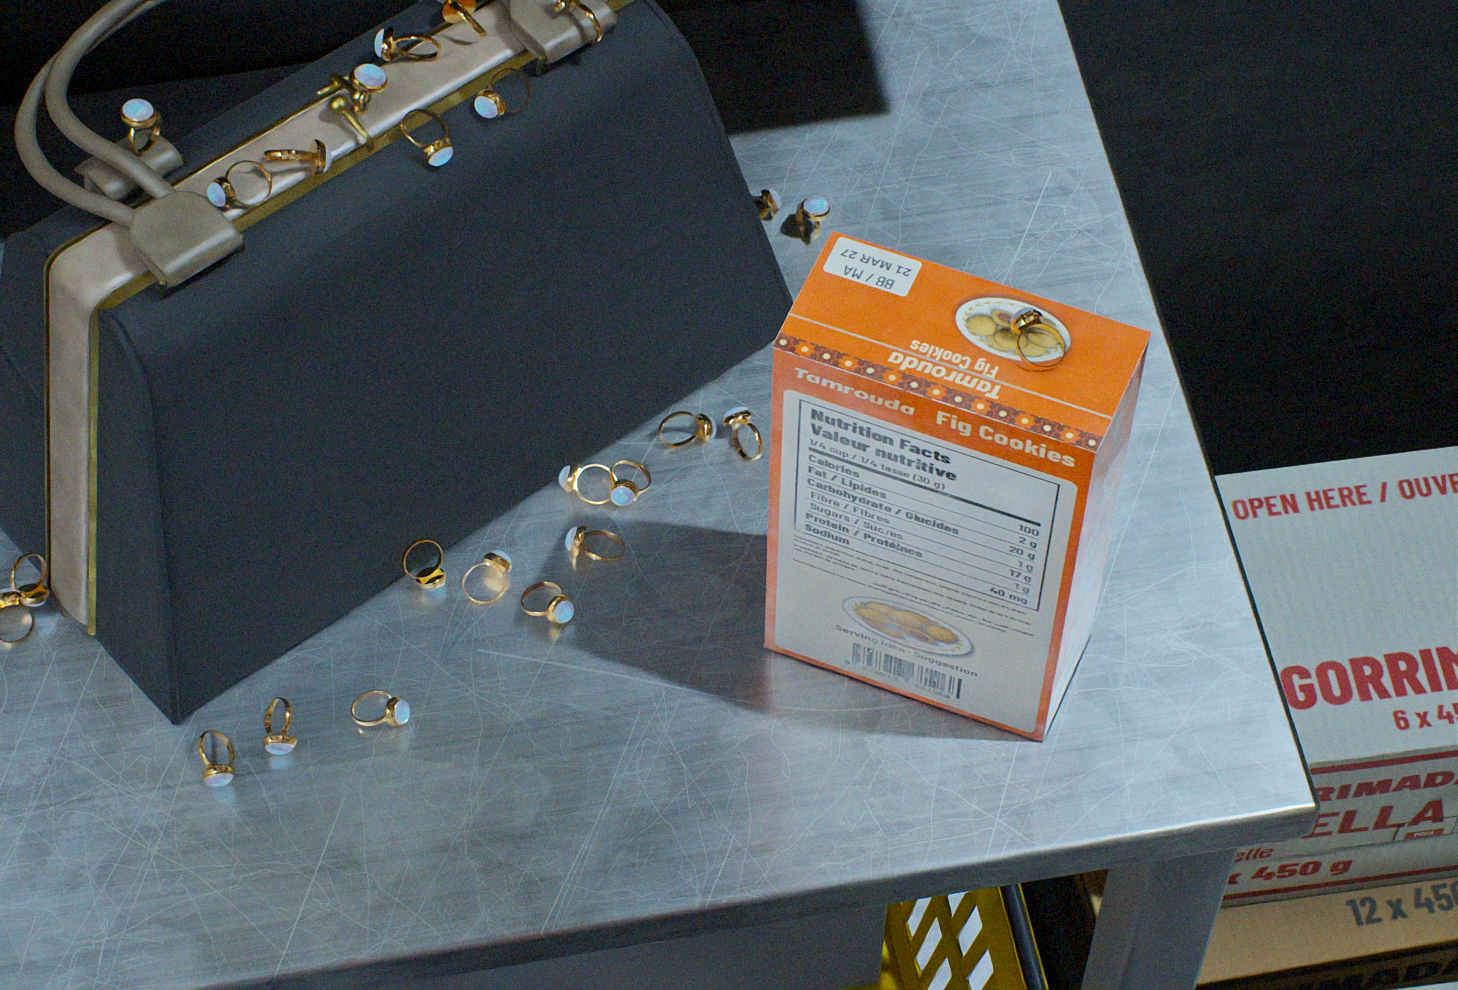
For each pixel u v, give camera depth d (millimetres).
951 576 1436
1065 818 1509
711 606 1562
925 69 1717
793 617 1517
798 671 1545
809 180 1682
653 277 1540
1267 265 2074
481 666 1546
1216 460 2264
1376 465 2100
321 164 1395
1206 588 1568
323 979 1479
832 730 1530
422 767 1520
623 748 1525
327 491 1491
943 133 1697
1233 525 2078
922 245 1663
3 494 1555
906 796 1514
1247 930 2155
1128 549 1578
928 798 1514
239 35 1725
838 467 1398
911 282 1356
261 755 1523
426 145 1409
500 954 1489
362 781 1517
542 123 1434
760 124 1699
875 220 1670
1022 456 1340
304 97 1428
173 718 1525
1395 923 2158
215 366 1395
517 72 1429
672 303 1562
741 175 1533
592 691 1540
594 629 1556
